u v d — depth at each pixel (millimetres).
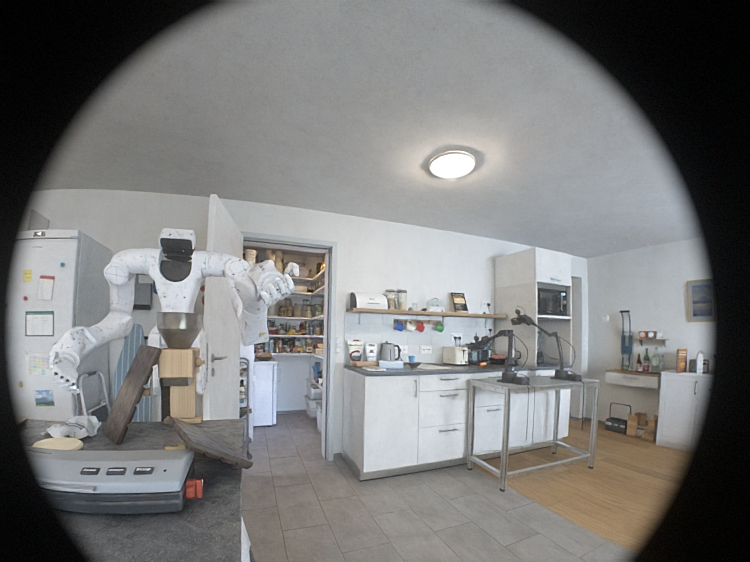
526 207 2734
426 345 3380
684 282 3076
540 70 1193
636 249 3658
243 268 1192
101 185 2269
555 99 1365
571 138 1664
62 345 849
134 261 1091
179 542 403
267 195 2645
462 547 1677
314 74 1318
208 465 678
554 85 1270
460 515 2019
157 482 458
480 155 1955
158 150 1872
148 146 1813
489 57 1168
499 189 2422
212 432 912
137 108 1438
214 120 1621
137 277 2413
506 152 1895
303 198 2710
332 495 2293
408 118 1628
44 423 824
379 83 1374
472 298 3605
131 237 2435
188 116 1565
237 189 2517
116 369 2324
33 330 1672
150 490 452
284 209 2879
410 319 3301
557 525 1822
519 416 3043
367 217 3143
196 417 1001
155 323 2505
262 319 1025
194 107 1496
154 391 1149
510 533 1784
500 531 1812
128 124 1561
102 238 2354
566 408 3297
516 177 2207
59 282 1738
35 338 1679
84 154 1779
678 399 2847
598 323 4193
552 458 2953
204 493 552
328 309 3004
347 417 2903
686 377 2771
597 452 3030
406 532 1839
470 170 2077
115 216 2387
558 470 2663
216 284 1926
